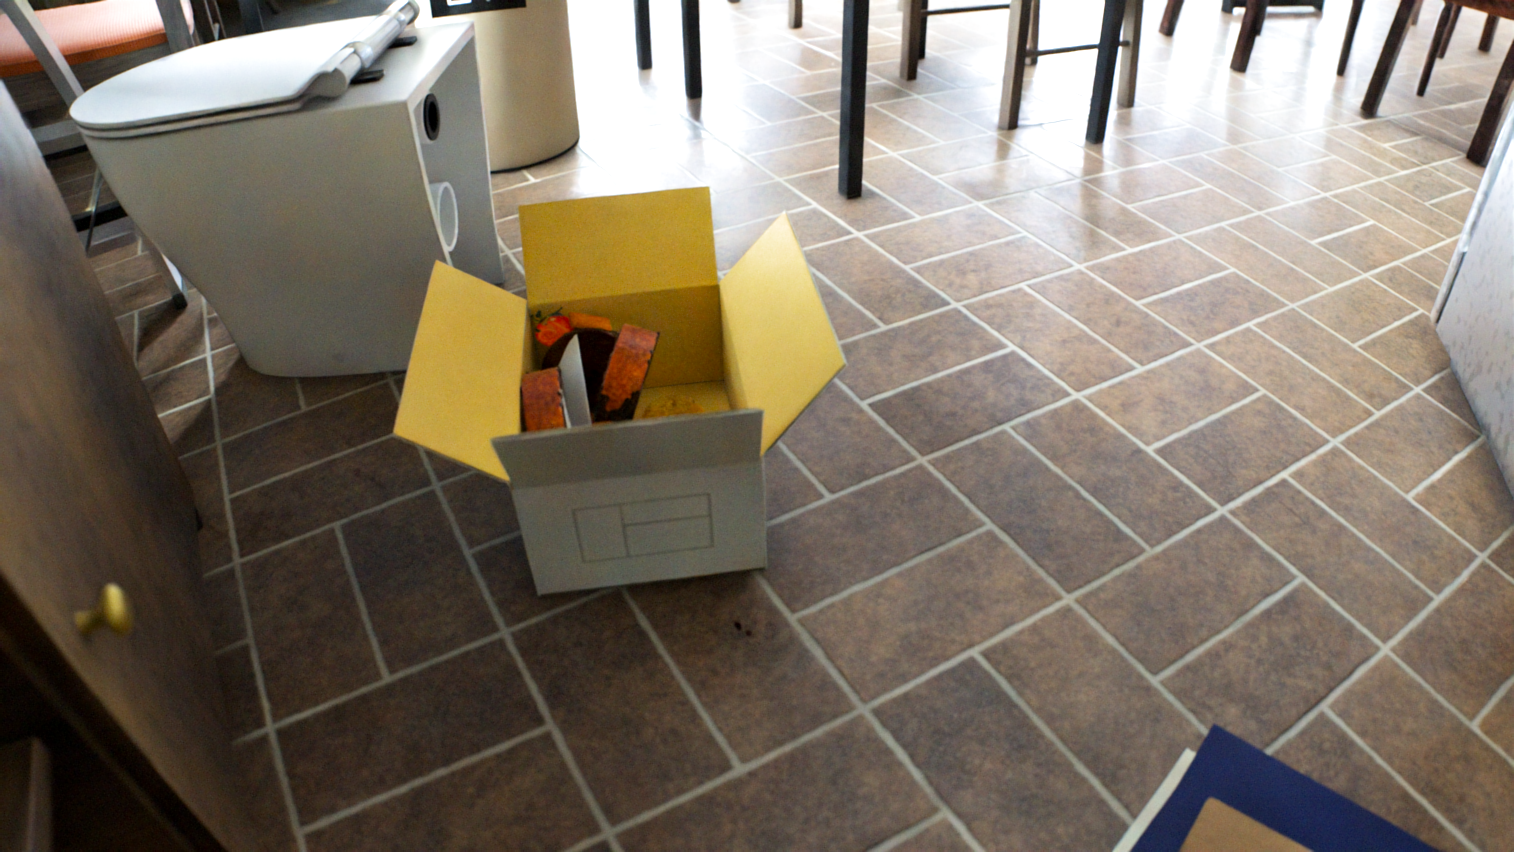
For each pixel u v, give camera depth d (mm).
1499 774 838
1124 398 1301
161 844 554
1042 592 1037
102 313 786
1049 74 2366
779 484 1161
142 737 527
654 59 2396
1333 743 880
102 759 491
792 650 977
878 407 1275
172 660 666
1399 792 832
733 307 1132
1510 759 851
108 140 1001
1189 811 831
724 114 2072
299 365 1311
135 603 621
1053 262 1582
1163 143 2034
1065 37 2664
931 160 1889
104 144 1003
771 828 827
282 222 1112
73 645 469
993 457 1203
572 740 890
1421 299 1567
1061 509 1134
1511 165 1176
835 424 1247
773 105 2116
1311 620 1003
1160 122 2141
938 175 1833
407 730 890
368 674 937
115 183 1053
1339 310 1513
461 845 801
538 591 1015
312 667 940
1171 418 1270
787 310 1029
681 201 1168
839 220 1676
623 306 1198
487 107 1750
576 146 1942
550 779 858
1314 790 841
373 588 1025
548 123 1836
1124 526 1114
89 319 731
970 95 2203
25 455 489
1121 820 829
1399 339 1455
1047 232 1664
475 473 1170
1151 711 918
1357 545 1091
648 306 1205
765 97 2158
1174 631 995
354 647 963
